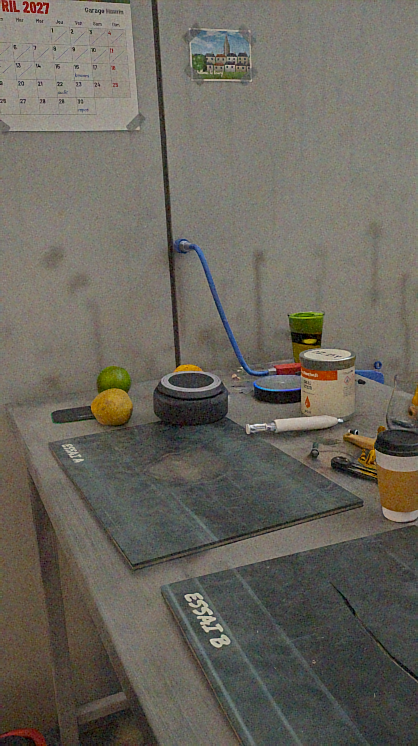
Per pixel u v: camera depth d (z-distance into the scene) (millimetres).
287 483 960
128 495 948
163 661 621
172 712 559
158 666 614
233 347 1511
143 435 1185
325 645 617
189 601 694
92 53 1401
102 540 846
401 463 819
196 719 551
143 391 1487
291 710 543
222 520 862
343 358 1196
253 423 1244
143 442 1151
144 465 1052
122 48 1422
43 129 1396
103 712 1649
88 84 1411
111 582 752
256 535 835
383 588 699
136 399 1430
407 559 751
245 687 570
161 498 933
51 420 1322
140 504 919
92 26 1390
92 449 1131
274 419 1260
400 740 509
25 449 1182
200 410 1209
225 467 1028
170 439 1159
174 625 671
